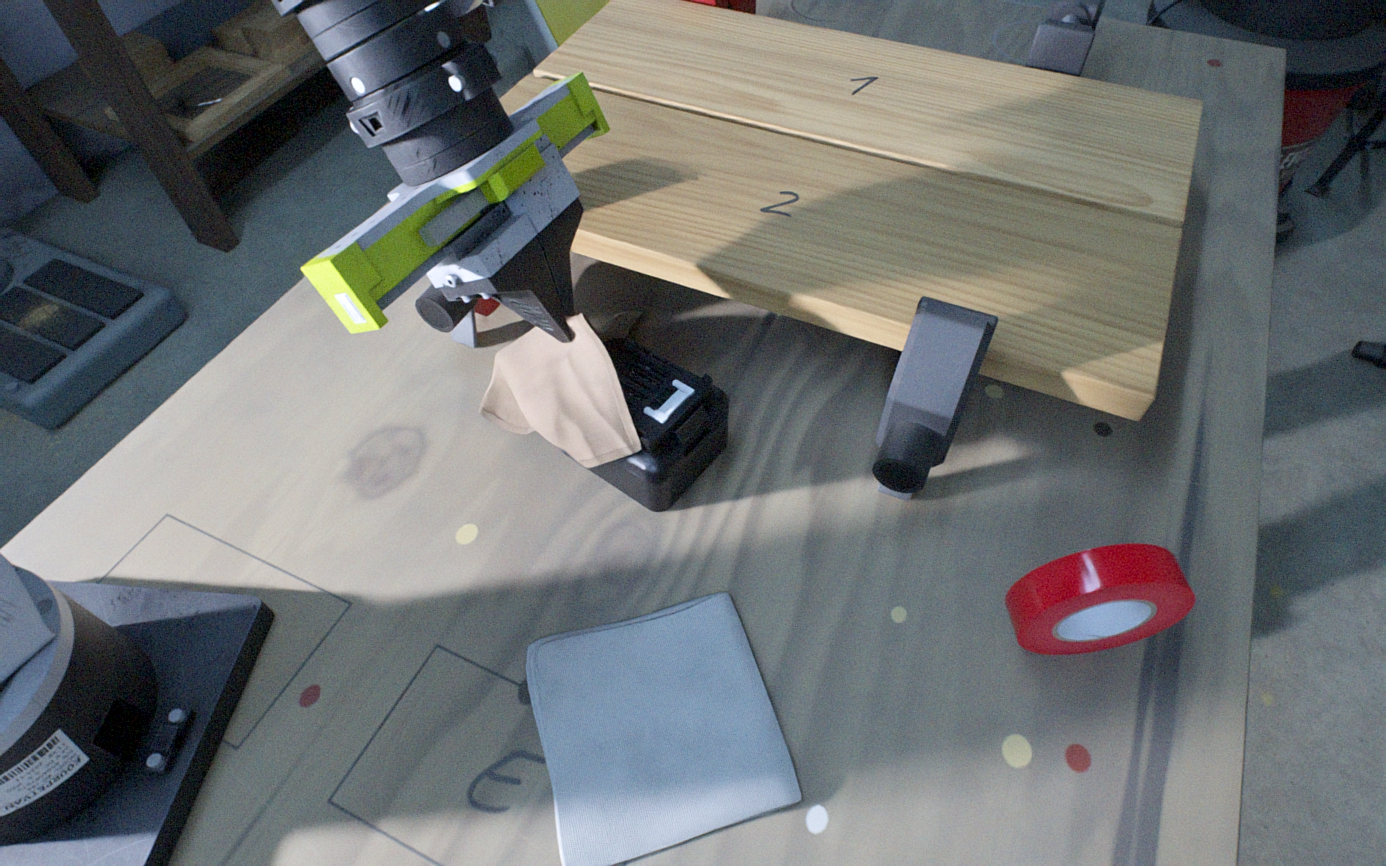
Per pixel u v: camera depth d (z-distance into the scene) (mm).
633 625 389
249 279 1673
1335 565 1210
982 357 381
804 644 385
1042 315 417
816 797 343
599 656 380
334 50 321
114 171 1921
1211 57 701
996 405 471
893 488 405
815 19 761
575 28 1843
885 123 529
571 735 358
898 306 424
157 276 1686
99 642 332
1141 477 438
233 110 1643
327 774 354
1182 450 448
